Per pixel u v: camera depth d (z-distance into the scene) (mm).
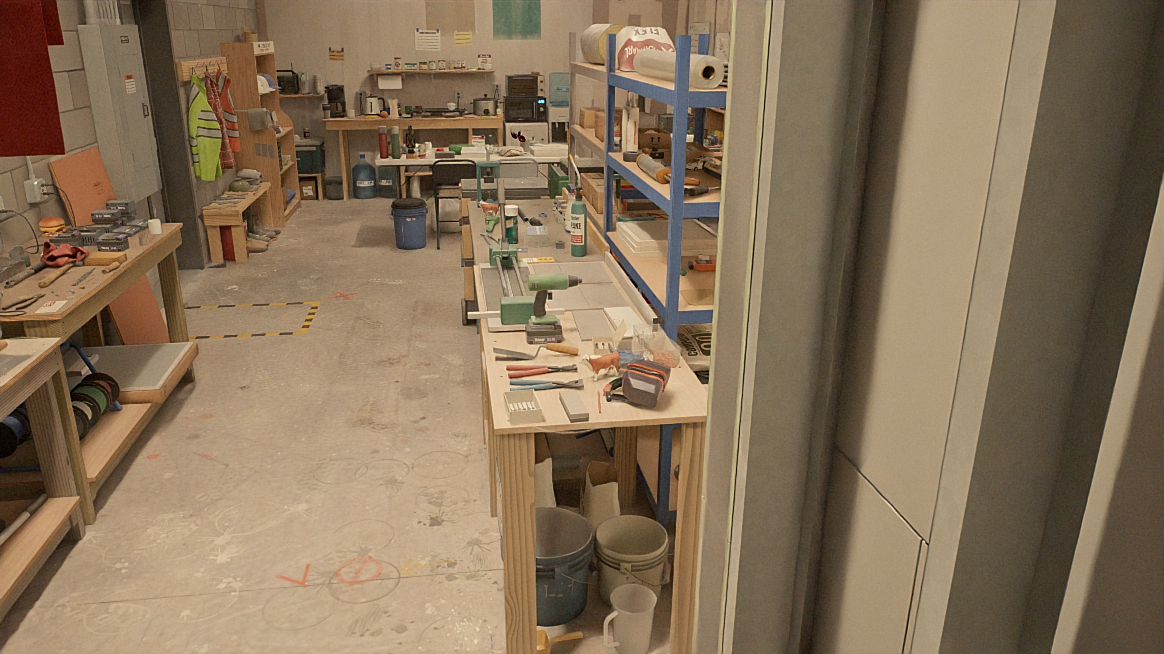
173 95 6255
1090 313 561
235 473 3643
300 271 6673
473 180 5431
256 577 2954
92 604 2806
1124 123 519
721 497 1087
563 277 2709
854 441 978
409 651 2608
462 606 2814
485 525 3275
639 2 9646
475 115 9508
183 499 3439
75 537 3151
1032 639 635
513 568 2328
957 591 624
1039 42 470
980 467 589
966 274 749
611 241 3875
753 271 938
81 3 4664
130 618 2741
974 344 542
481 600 2844
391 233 7925
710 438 1124
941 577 591
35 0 720
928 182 803
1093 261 548
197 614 2764
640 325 2892
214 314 5661
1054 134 514
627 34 3944
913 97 822
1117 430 583
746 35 924
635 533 2935
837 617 1043
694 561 2413
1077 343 567
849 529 1000
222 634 2673
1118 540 586
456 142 9851
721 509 1090
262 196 7833
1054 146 517
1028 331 558
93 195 4573
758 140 902
